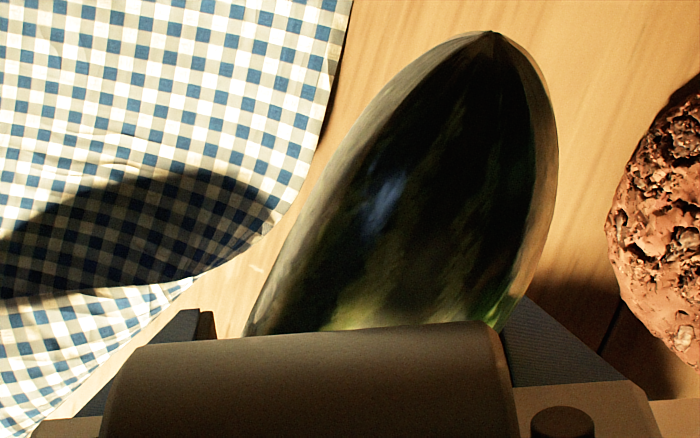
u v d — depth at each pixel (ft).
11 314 1.136
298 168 1.089
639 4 1.015
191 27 1.061
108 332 1.134
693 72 1.036
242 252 1.098
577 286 1.139
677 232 1.049
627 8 1.017
